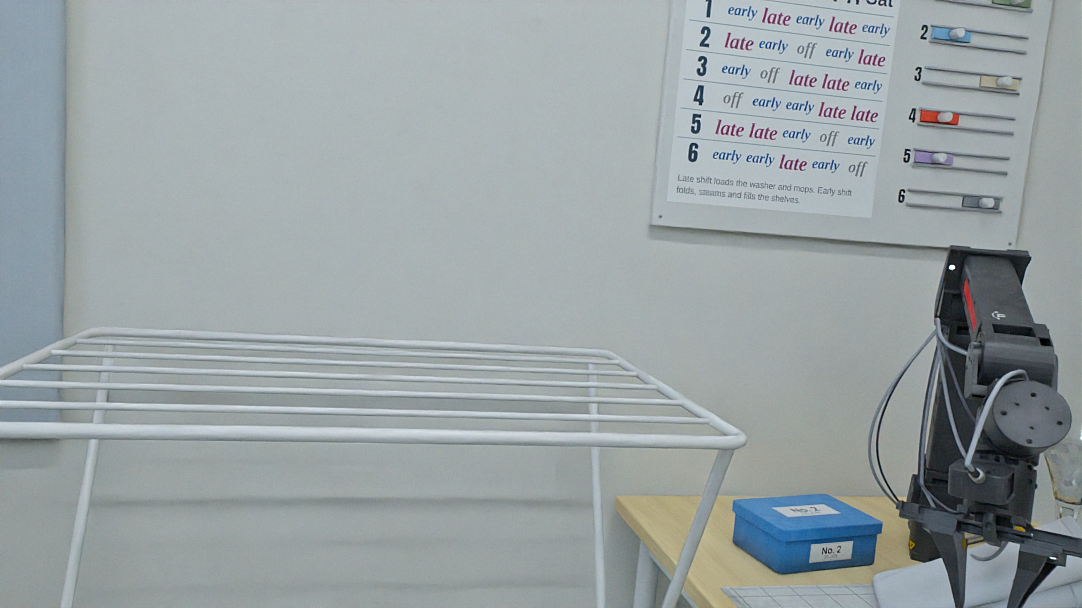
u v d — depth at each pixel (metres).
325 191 1.198
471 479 1.298
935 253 1.416
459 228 1.245
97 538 1.195
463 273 1.254
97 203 1.139
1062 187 1.450
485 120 1.232
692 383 1.355
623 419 0.841
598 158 1.275
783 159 1.318
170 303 1.174
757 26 1.282
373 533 1.276
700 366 1.354
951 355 1.077
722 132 1.292
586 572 1.358
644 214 1.302
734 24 1.274
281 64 1.165
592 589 1.364
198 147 1.156
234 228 1.179
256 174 1.176
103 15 1.113
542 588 1.346
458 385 1.275
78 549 1.001
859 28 1.316
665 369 1.342
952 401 1.090
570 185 1.271
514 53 1.229
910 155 1.363
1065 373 1.500
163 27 1.129
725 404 1.372
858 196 1.353
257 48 1.156
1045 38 1.386
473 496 1.302
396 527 1.283
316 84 1.178
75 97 1.118
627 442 0.755
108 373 1.072
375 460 1.263
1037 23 1.380
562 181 1.268
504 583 1.331
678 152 1.281
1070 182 1.452
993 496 0.728
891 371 1.428
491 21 1.216
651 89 1.279
